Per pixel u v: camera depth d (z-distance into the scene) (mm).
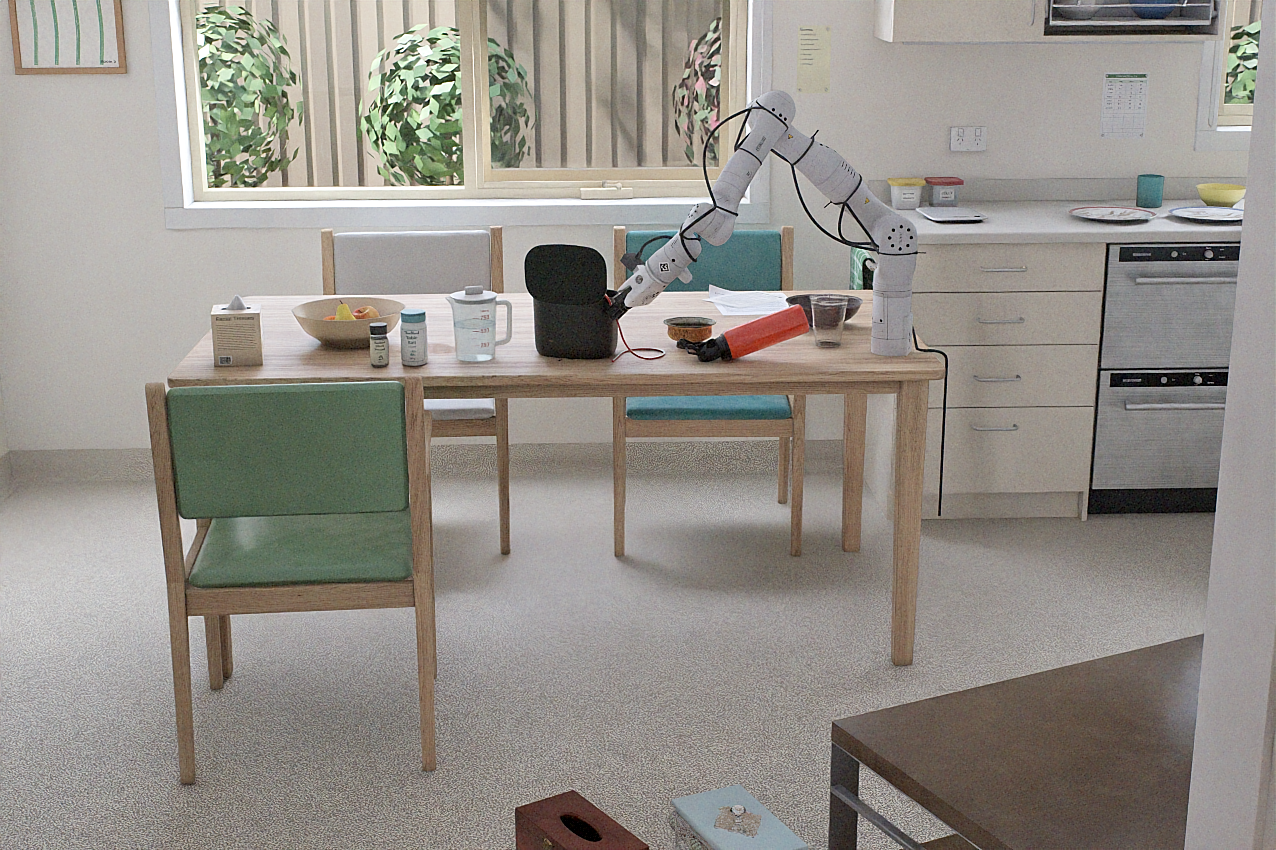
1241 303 1192
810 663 4284
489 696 4105
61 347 5650
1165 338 5155
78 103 5440
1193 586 4779
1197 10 5290
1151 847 2540
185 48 5523
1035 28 5147
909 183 5389
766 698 4089
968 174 5595
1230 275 5109
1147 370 5181
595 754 3812
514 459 5802
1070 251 5060
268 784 3683
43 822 3528
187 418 3463
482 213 5559
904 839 2807
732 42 5580
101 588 4794
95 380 5684
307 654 4349
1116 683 3096
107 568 4946
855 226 5629
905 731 2912
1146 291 5114
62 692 4135
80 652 4366
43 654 4355
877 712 2984
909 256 4089
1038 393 5175
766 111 3932
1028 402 5181
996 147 5575
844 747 2926
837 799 2997
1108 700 3027
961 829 2647
